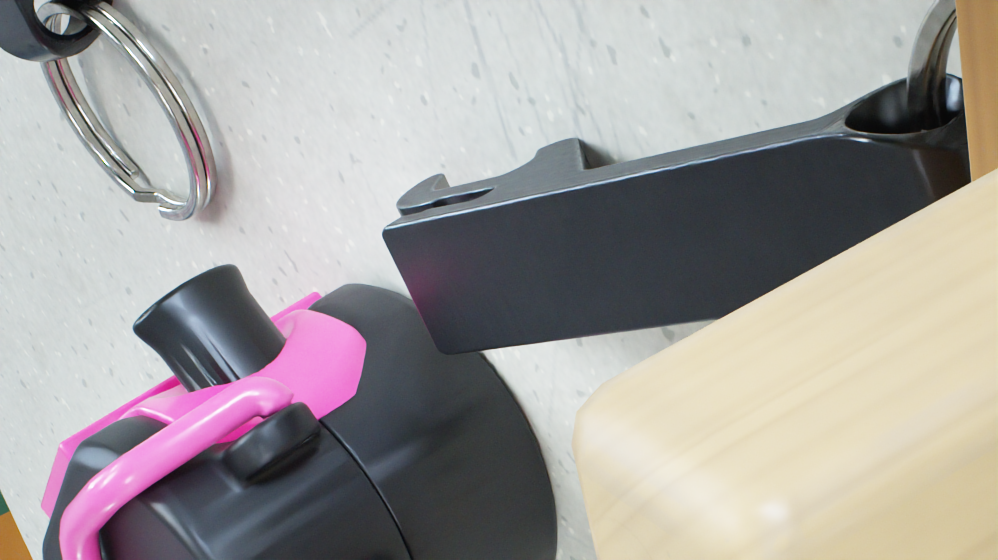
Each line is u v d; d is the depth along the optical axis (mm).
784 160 147
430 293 181
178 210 234
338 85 203
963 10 91
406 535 203
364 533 200
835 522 61
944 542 64
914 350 64
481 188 178
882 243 69
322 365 205
